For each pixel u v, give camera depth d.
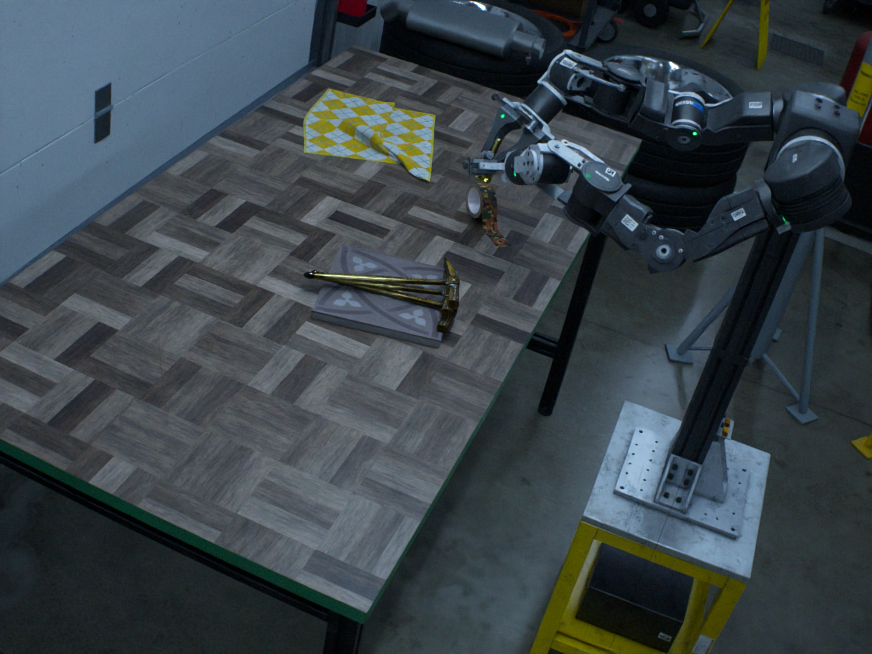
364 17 3.428
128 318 1.514
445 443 1.426
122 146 2.480
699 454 1.887
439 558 2.330
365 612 1.174
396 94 2.315
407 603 2.211
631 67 3.791
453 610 2.218
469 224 1.910
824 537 2.605
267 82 3.149
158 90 2.548
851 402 3.114
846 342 3.389
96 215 2.470
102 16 2.197
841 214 1.399
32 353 1.413
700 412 1.830
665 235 1.464
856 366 3.282
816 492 2.743
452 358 1.581
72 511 2.231
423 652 2.115
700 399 1.817
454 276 1.652
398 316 1.614
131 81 2.412
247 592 2.153
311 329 1.574
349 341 1.568
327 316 1.588
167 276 1.615
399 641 2.126
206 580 2.157
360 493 1.322
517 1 5.032
